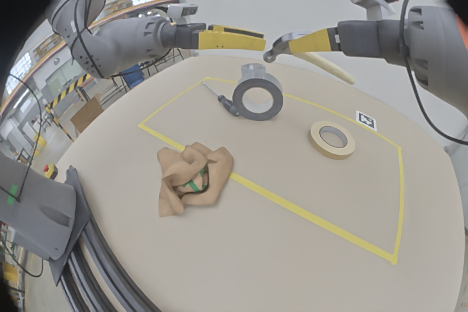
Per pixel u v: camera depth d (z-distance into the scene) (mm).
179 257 243
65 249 180
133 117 493
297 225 270
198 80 609
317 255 238
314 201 293
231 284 220
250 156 356
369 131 405
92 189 323
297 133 393
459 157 391
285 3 398
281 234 263
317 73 639
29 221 90
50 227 148
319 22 413
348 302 184
